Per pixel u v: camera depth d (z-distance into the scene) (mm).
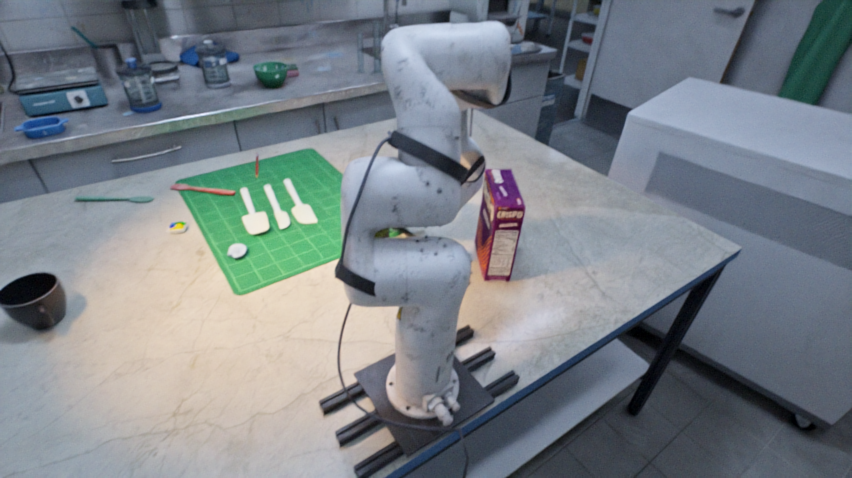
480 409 751
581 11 7283
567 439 1568
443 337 642
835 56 2513
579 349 893
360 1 2240
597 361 1557
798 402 1548
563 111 4095
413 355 664
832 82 2631
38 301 838
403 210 562
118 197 1255
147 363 830
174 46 1871
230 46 1993
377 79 1823
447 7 2544
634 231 1230
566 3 7457
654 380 1512
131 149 1433
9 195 1311
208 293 981
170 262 1058
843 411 1460
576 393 1451
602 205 1332
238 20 1972
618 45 3411
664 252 1159
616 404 1686
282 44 2116
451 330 647
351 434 714
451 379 783
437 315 609
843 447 1581
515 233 958
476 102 707
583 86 3831
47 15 1613
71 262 1045
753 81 2948
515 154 1584
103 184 1325
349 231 559
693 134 1426
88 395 774
